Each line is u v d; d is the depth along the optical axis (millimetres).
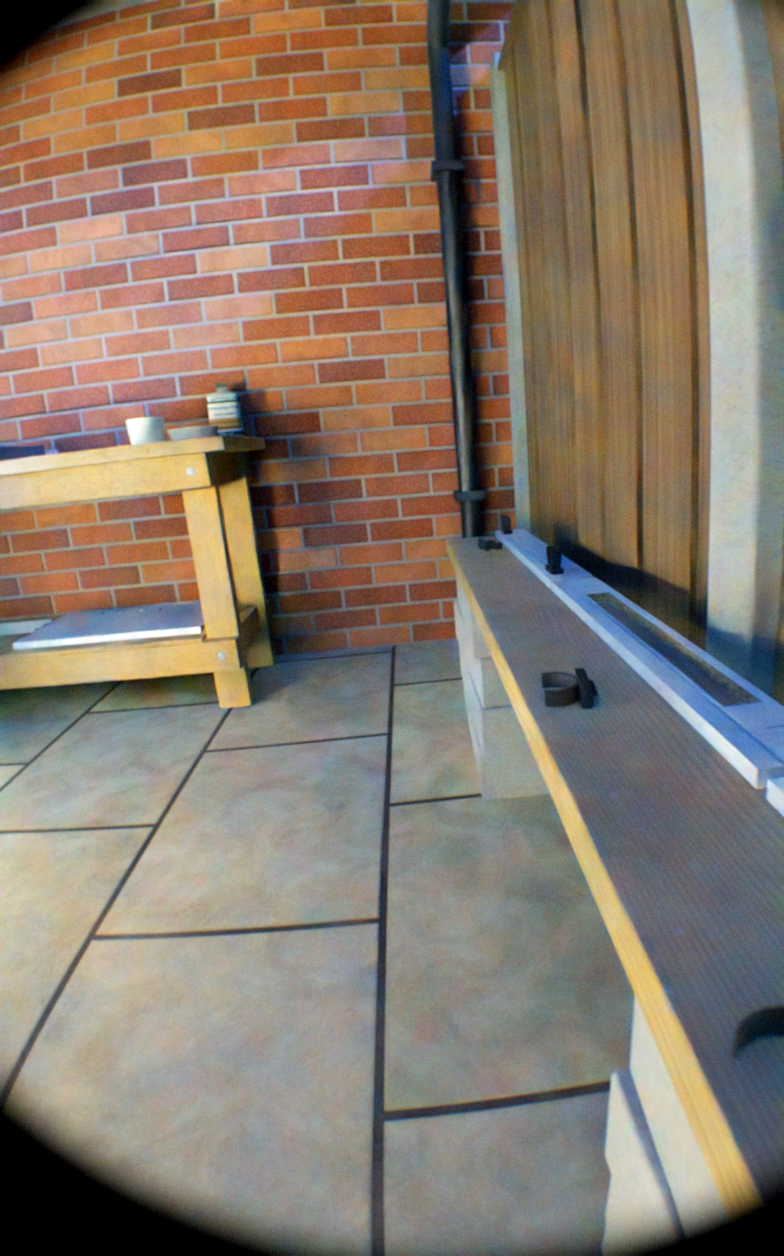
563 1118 569
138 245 1751
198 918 895
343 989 758
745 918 295
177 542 1977
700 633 857
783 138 520
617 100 886
